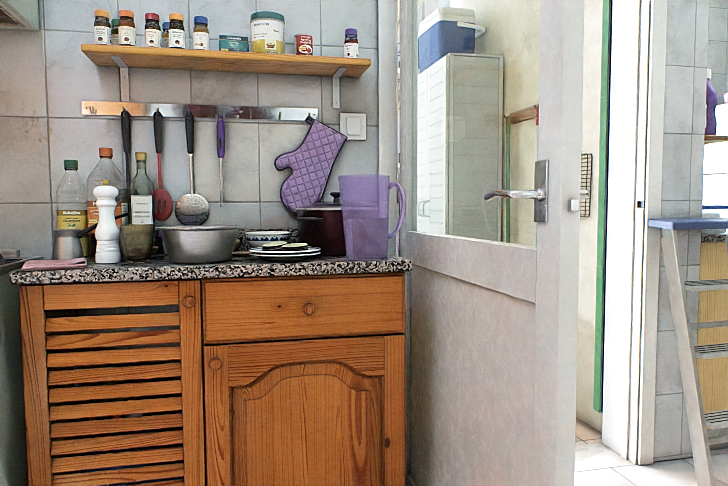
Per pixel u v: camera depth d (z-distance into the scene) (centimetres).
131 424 133.7
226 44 165.1
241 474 140.3
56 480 131.0
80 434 130.9
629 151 211.8
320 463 144.0
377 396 147.1
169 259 149.3
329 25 177.6
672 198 209.5
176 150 170.0
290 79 176.0
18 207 161.6
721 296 221.5
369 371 145.1
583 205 252.8
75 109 163.1
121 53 150.3
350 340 143.4
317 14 176.5
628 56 212.7
